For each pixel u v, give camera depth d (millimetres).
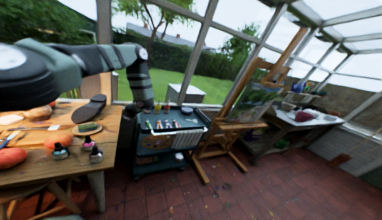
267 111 1458
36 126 611
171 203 991
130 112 483
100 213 844
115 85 1773
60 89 219
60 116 719
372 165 1697
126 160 1273
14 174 402
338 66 2002
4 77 141
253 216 1028
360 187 1632
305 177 1591
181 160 1251
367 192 1572
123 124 1185
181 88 1203
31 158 461
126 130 1244
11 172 405
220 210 1018
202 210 991
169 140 1101
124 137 1293
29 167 431
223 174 1364
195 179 1235
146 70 432
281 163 1754
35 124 621
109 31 746
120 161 1247
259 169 1552
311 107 2083
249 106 1044
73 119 651
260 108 1127
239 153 1766
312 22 1241
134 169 1009
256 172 1494
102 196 707
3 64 145
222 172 1387
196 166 1322
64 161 476
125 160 1270
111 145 598
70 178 845
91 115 693
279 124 1416
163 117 965
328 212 1203
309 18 1183
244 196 1176
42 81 170
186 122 968
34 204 817
